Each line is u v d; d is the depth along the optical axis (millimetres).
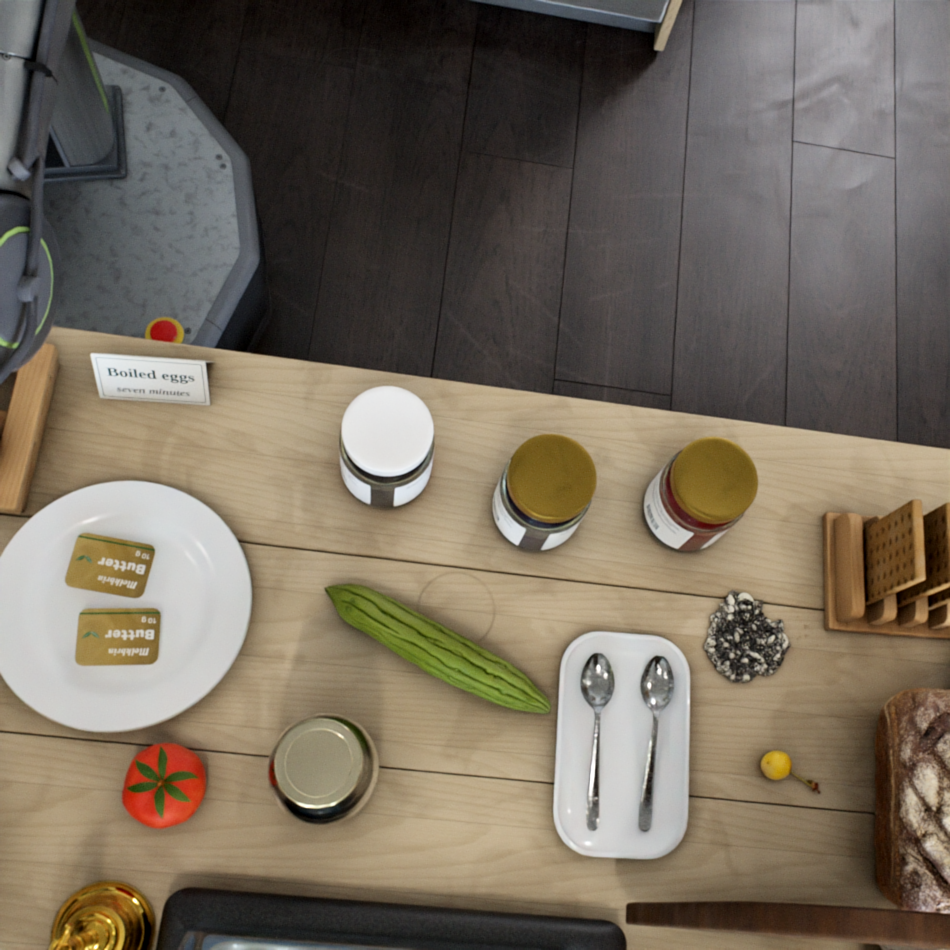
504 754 894
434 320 1836
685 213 1969
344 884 848
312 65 1938
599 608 940
